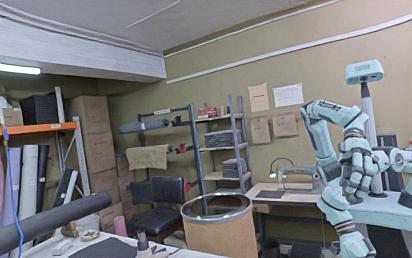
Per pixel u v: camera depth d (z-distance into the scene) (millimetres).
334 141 2417
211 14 2485
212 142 2802
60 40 2142
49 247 1645
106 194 2068
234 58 2893
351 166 724
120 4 2019
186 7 2258
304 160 2583
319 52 2416
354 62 2262
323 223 2434
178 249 1391
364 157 666
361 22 2202
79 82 3964
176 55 3326
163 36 2903
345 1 2252
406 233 1312
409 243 1314
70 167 3672
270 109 2723
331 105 920
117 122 4069
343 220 713
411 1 2051
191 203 2021
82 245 1608
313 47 2441
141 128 3119
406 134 2108
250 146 2883
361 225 1413
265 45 2691
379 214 1115
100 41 2532
